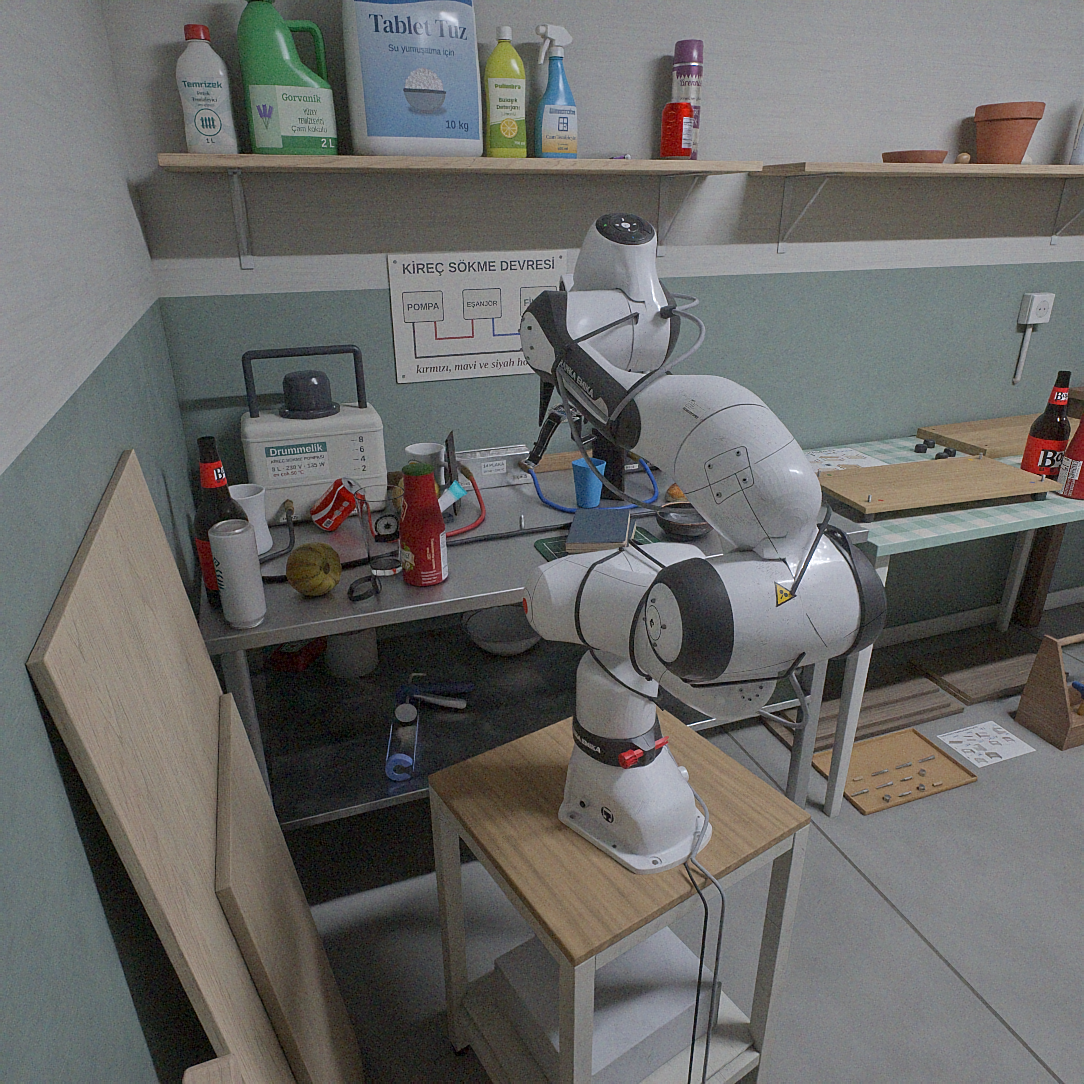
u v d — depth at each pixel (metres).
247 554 1.191
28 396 0.592
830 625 0.657
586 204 1.806
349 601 1.318
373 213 1.659
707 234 1.935
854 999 1.504
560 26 1.592
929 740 2.207
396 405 1.827
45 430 0.624
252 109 1.423
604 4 1.663
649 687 1.021
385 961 1.588
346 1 1.402
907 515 1.774
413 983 1.543
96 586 0.650
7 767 0.445
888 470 1.934
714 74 1.797
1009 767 2.122
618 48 1.705
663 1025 1.200
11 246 0.607
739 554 0.676
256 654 1.852
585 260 0.912
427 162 1.458
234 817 0.871
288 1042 0.869
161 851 0.632
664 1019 1.207
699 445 0.690
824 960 1.582
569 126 1.655
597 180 1.795
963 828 1.915
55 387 0.675
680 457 0.711
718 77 1.803
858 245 2.094
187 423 1.686
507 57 1.570
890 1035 1.438
